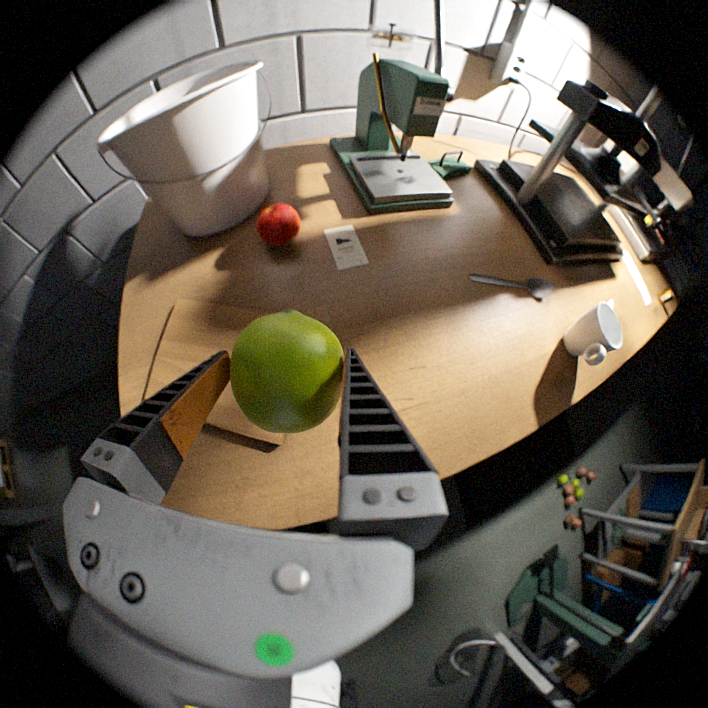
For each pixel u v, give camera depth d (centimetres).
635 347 37.7
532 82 28.7
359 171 37.7
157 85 17.0
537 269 39.4
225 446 29.0
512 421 31.8
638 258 49.0
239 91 16.7
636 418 121.3
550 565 79.9
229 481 27.9
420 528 5.0
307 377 11.2
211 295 34.2
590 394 123.6
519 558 96.3
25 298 33.5
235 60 20.4
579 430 117.1
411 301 35.5
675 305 47.9
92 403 103.7
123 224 45.7
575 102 13.4
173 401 8.3
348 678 69.0
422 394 32.2
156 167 19.2
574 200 41.0
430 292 36.1
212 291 34.4
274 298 34.5
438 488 5.3
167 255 36.0
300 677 16.9
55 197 20.9
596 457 112.7
